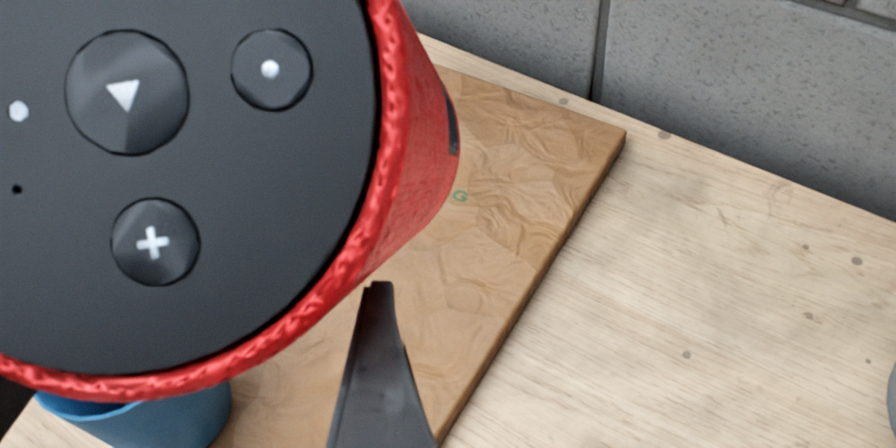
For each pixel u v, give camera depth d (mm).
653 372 578
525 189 667
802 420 547
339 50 85
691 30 667
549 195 661
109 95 85
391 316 109
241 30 85
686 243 647
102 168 86
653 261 638
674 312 608
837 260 626
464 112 730
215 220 87
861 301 602
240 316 87
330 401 558
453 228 646
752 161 735
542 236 635
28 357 88
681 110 741
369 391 91
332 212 86
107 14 85
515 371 586
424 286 613
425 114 107
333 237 86
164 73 85
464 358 571
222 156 86
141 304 88
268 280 87
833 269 621
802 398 557
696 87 710
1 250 87
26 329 88
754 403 557
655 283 625
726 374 573
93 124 85
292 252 87
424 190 129
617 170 701
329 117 85
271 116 85
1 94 86
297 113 85
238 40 85
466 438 556
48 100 86
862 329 587
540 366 587
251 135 86
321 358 580
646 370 579
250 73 85
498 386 579
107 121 85
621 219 667
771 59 640
